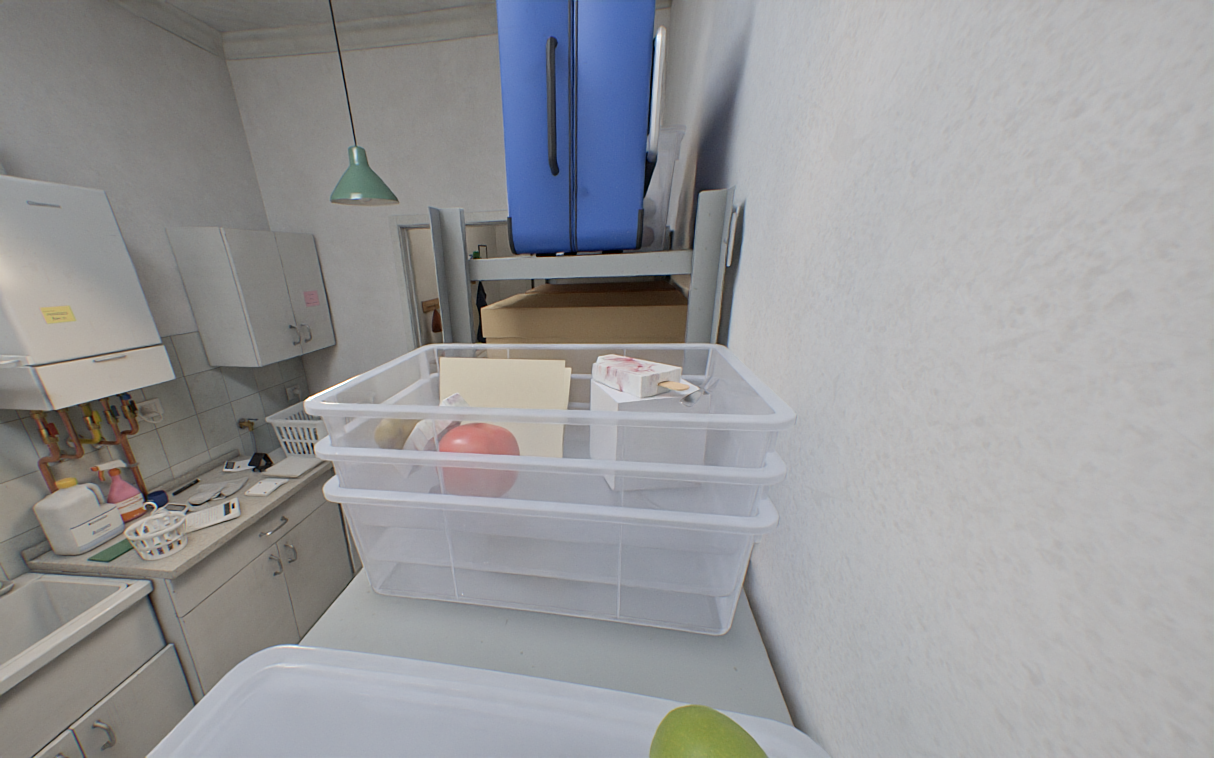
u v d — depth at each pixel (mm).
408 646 387
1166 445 130
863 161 286
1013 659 173
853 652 277
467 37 2256
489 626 403
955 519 198
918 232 229
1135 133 142
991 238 186
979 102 199
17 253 1478
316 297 2736
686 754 206
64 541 1746
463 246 676
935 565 209
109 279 1702
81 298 1625
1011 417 173
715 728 213
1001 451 177
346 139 2528
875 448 256
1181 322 128
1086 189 154
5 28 1722
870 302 267
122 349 1744
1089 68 157
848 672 283
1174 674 129
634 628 395
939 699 209
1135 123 143
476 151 2418
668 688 343
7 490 1709
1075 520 151
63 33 1870
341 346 2972
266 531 2079
